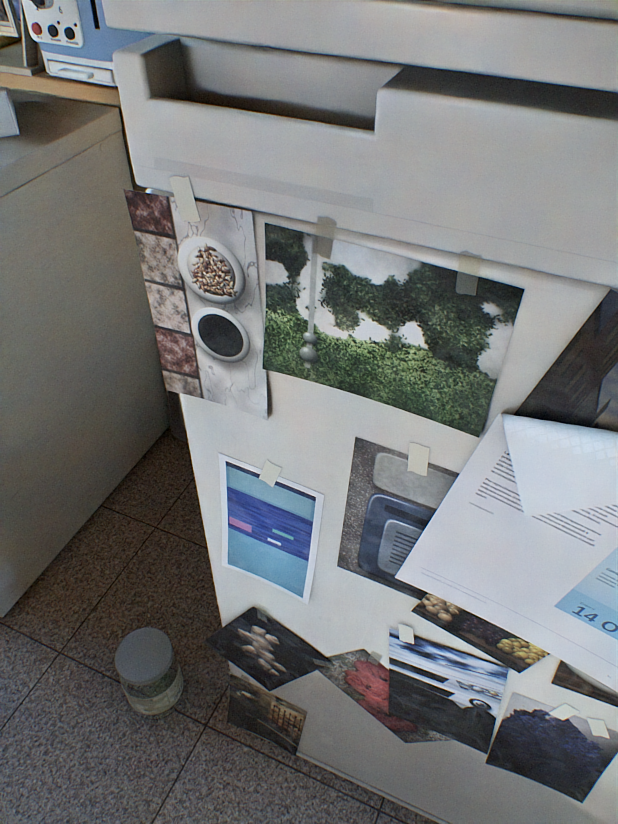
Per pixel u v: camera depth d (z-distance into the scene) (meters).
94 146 1.093
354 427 0.495
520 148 0.319
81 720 1.105
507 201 0.338
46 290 1.087
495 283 0.370
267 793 1.023
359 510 0.556
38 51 0.900
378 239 0.389
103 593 1.284
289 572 0.667
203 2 0.339
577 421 0.403
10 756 1.062
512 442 0.409
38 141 1.013
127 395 1.395
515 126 0.314
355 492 0.543
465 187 0.343
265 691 0.906
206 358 0.512
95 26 0.802
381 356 0.438
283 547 0.644
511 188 0.333
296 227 0.405
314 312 0.439
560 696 0.608
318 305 0.433
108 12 0.365
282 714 0.934
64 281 1.120
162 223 0.445
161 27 0.357
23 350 1.078
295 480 0.569
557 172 0.319
